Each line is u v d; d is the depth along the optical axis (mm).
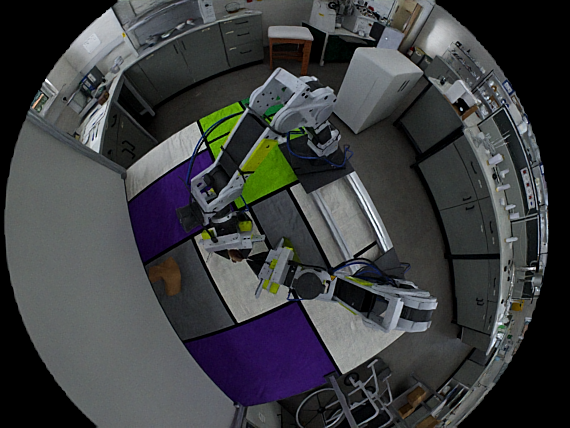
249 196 629
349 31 1139
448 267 1333
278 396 512
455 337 1166
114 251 447
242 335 560
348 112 1336
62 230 210
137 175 644
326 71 1668
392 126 1554
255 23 949
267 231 613
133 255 553
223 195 314
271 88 212
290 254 421
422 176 1415
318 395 1153
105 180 490
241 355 547
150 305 511
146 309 477
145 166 650
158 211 621
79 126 598
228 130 668
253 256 508
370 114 1171
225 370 533
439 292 1295
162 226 613
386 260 564
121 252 486
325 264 598
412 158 1500
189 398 333
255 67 1666
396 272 547
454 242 1152
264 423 645
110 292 345
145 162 653
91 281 281
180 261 596
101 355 168
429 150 1237
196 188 331
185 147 659
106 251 403
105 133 618
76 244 264
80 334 141
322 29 1091
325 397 1144
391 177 1460
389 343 546
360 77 908
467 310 928
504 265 445
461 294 1049
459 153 774
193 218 349
